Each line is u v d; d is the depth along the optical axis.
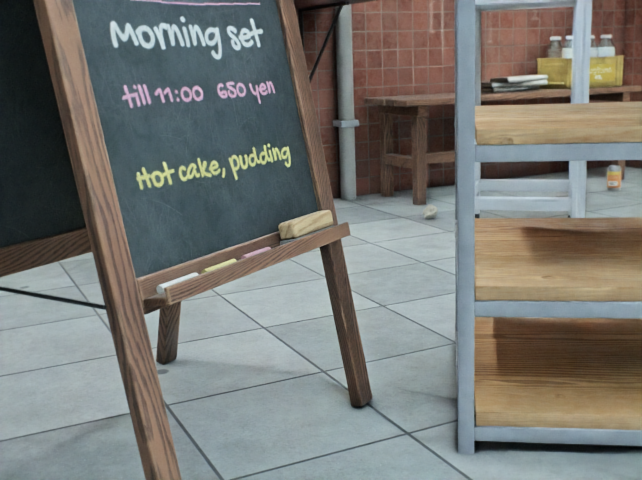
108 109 0.986
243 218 1.176
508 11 3.647
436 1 3.476
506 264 1.265
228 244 1.143
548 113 1.332
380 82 3.426
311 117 1.334
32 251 1.244
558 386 1.276
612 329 1.526
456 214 1.611
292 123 1.302
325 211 1.280
